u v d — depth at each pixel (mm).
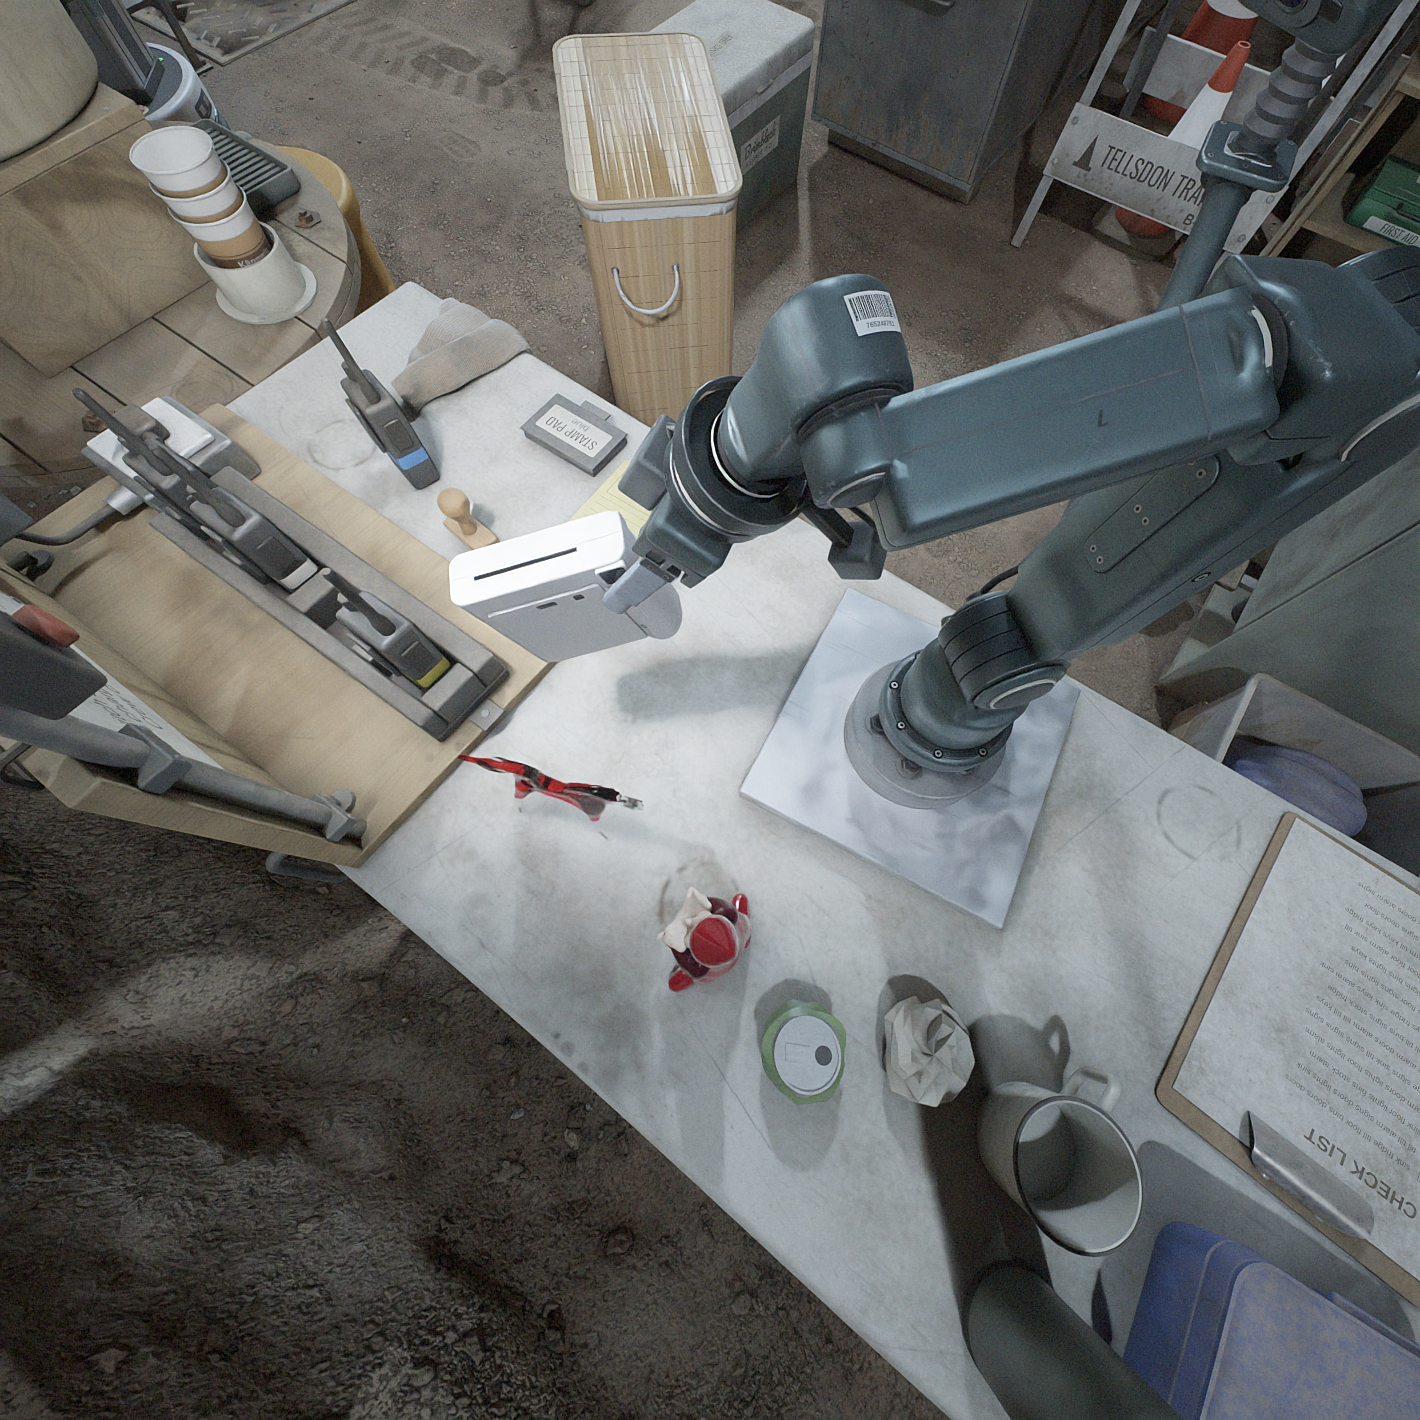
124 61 1720
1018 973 578
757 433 246
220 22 2418
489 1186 941
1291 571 1237
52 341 831
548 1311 859
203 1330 673
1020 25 1706
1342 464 248
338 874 655
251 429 759
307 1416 659
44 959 953
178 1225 744
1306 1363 411
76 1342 623
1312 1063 557
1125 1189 465
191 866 1159
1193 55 1975
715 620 705
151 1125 824
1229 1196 523
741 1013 557
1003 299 2014
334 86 2295
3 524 547
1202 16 2084
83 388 847
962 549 1653
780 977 569
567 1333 851
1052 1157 524
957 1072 509
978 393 210
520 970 564
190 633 657
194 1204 768
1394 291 220
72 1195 724
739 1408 881
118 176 796
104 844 1128
